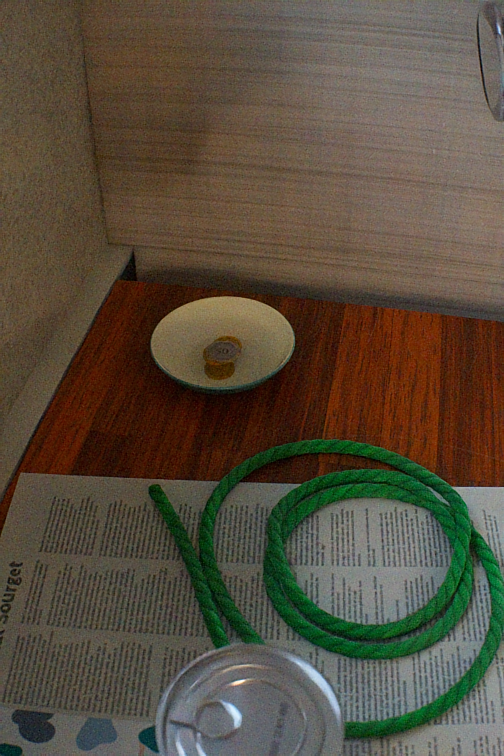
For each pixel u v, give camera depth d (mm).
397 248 699
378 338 651
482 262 691
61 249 650
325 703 313
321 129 637
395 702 420
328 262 722
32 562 490
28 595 472
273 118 638
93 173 695
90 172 688
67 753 397
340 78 604
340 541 503
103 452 561
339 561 492
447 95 596
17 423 582
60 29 576
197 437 571
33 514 519
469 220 666
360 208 679
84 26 608
